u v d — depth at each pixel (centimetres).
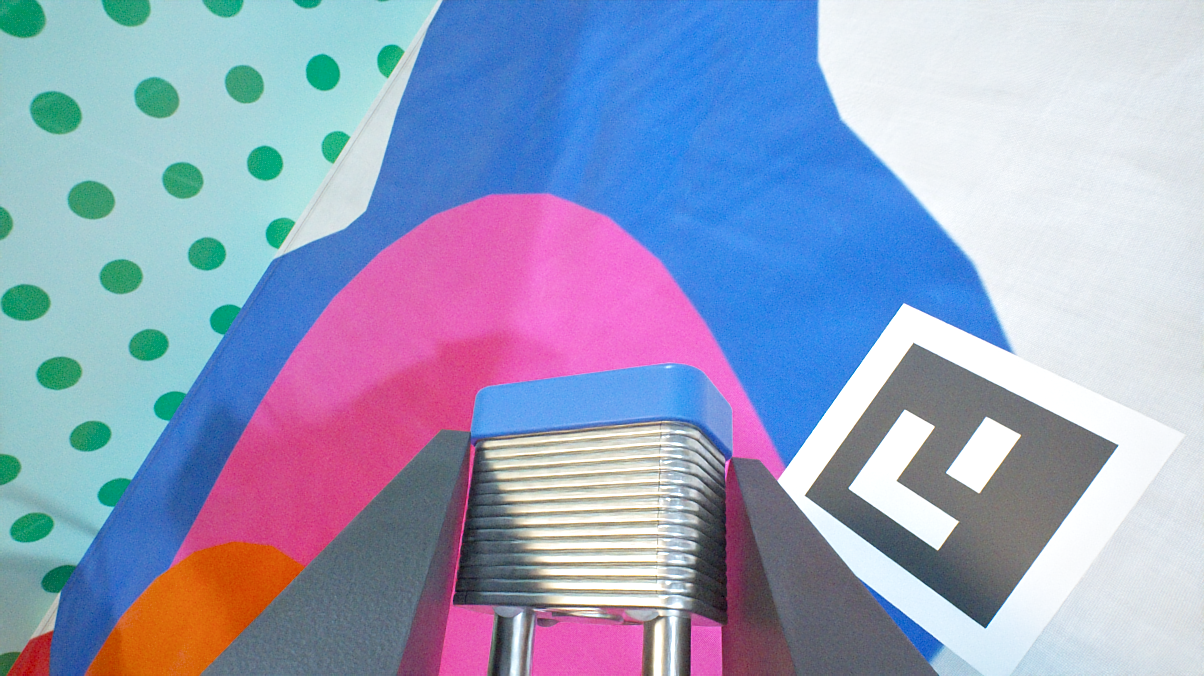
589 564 10.3
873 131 22.2
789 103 24.5
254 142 37.9
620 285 25.7
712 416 11.2
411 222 34.6
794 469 19.8
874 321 20.0
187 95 35.1
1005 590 16.1
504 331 28.2
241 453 35.6
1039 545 16.1
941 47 22.0
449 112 36.2
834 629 8.9
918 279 19.8
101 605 37.8
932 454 18.0
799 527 10.7
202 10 34.1
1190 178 17.0
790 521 10.8
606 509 10.5
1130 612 14.8
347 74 39.6
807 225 22.3
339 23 38.2
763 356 21.6
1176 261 16.6
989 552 16.5
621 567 10.0
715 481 11.4
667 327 23.9
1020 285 18.3
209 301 39.7
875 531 18.0
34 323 34.8
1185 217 16.8
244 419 36.6
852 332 20.3
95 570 39.5
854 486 18.7
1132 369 16.3
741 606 10.7
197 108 35.6
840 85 23.5
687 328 23.5
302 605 8.4
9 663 40.7
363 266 35.5
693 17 28.7
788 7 26.0
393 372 31.2
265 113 37.7
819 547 10.3
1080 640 15.1
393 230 35.2
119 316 37.1
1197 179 16.9
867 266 20.8
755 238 23.2
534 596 10.4
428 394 29.4
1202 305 16.0
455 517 11.2
